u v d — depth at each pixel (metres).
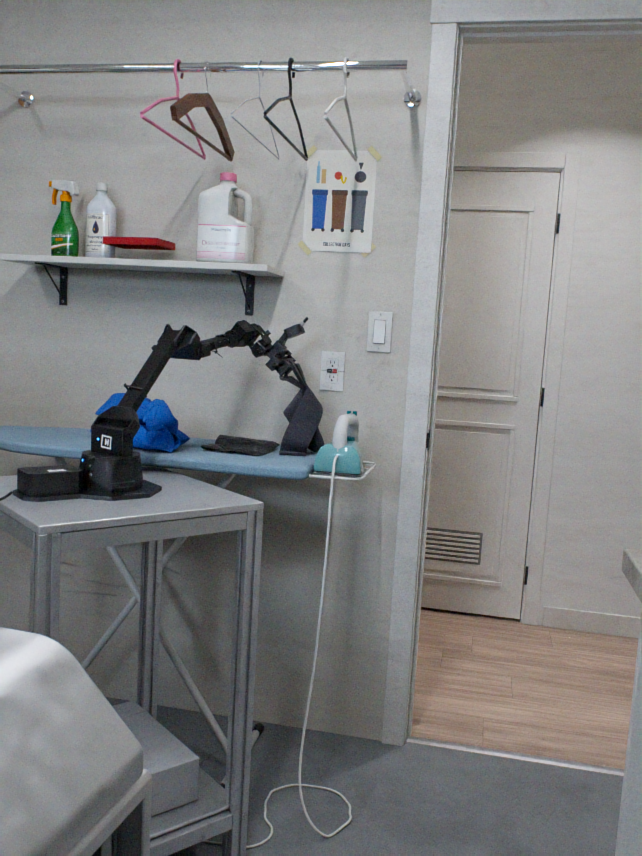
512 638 3.274
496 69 3.258
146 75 2.311
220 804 1.751
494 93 3.269
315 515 2.341
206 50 2.267
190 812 1.715
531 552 3.416
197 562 2.434
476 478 3.442
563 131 3.229
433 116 2.144
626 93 3.167
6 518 1.519
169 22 2.281
